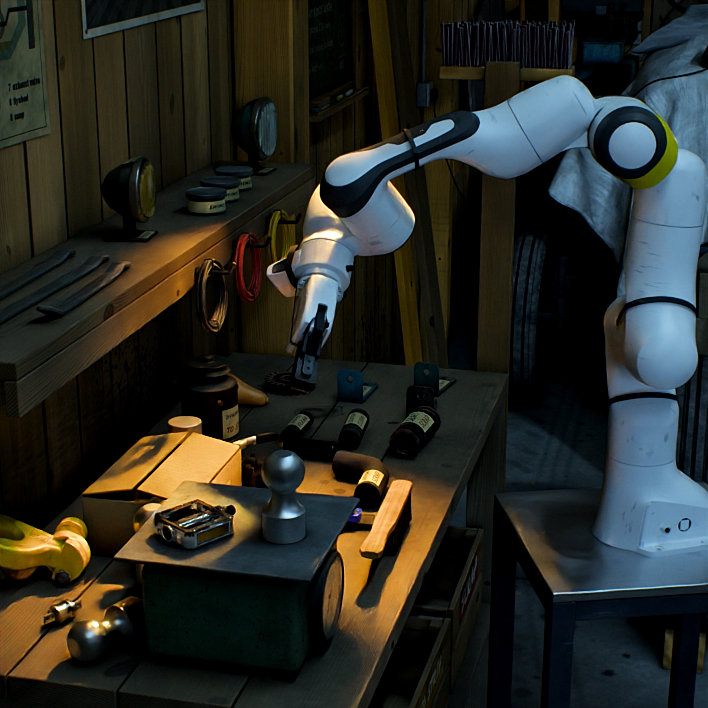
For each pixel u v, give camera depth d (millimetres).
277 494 1923
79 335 1980
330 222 2236
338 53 4086
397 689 2843
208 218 2593
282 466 1900
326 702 1874
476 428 2828
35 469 2397
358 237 2217
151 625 1942
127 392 2763
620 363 2285
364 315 4678
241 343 3414
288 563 1875
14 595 2162
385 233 2197
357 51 4322
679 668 2647
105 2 2518
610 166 2092
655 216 2156
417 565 2254
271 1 3143
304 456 2679
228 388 2604
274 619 1891
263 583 1881
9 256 2249
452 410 2926
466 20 6153
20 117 2242
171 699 1886
